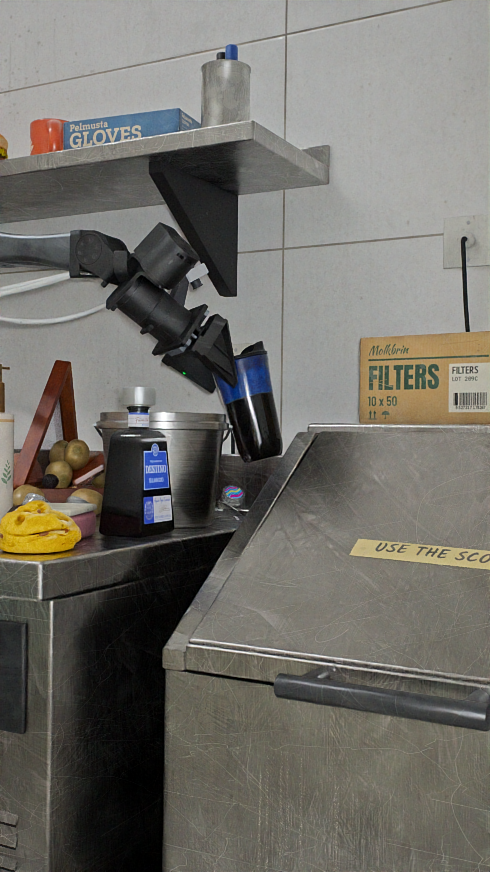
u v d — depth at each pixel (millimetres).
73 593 963
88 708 993
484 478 1088
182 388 1706
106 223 1786
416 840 870
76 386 1818
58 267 1392
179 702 990
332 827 909
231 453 1642
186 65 1704
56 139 1634
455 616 914
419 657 881
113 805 1034
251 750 950
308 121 1591
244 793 953
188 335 1346
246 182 1562
